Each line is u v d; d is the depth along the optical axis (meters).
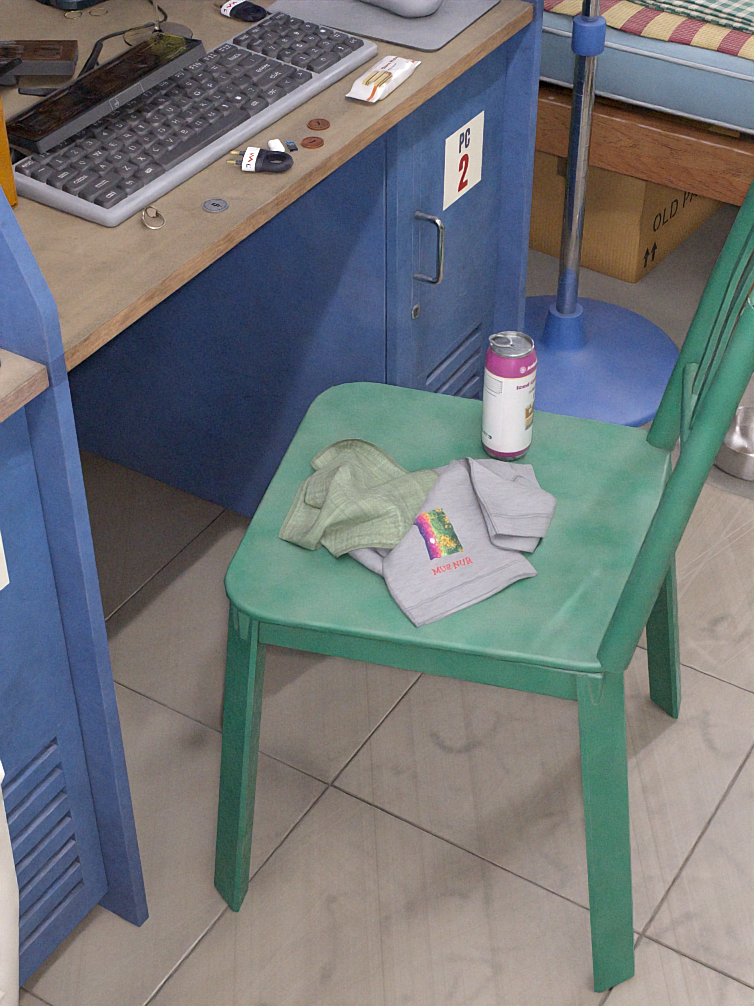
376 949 1.767
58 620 1.513
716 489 2.366
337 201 1.855
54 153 1.545
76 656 1.545
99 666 1.536
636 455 1.724
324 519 1.583
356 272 1.899
